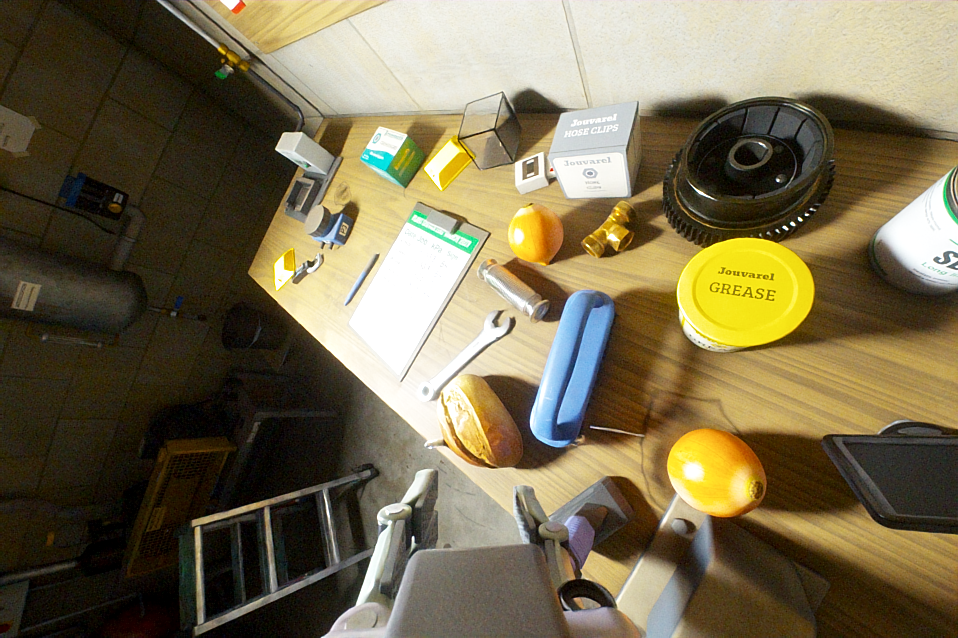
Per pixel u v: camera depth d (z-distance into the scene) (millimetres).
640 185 397
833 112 296
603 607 73
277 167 1593
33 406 1186
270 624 1877
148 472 1653
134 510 1432
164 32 830
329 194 807
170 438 1411
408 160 613
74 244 1125
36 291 910
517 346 434
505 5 358
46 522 1342
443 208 571
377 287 606
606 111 343
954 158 252
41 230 1037
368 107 768
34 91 893
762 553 243
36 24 835
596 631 65
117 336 1158
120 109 1078
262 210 1622
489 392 381
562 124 369
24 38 829
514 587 54
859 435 215
